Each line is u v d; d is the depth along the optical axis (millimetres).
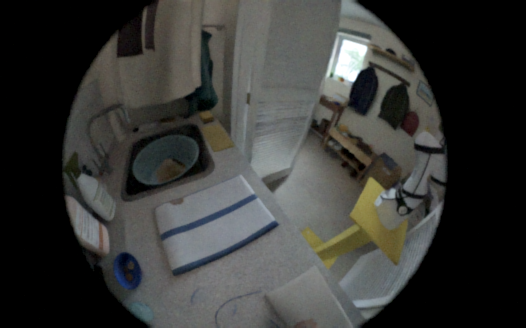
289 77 809
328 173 1865
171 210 356
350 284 674
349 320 150
